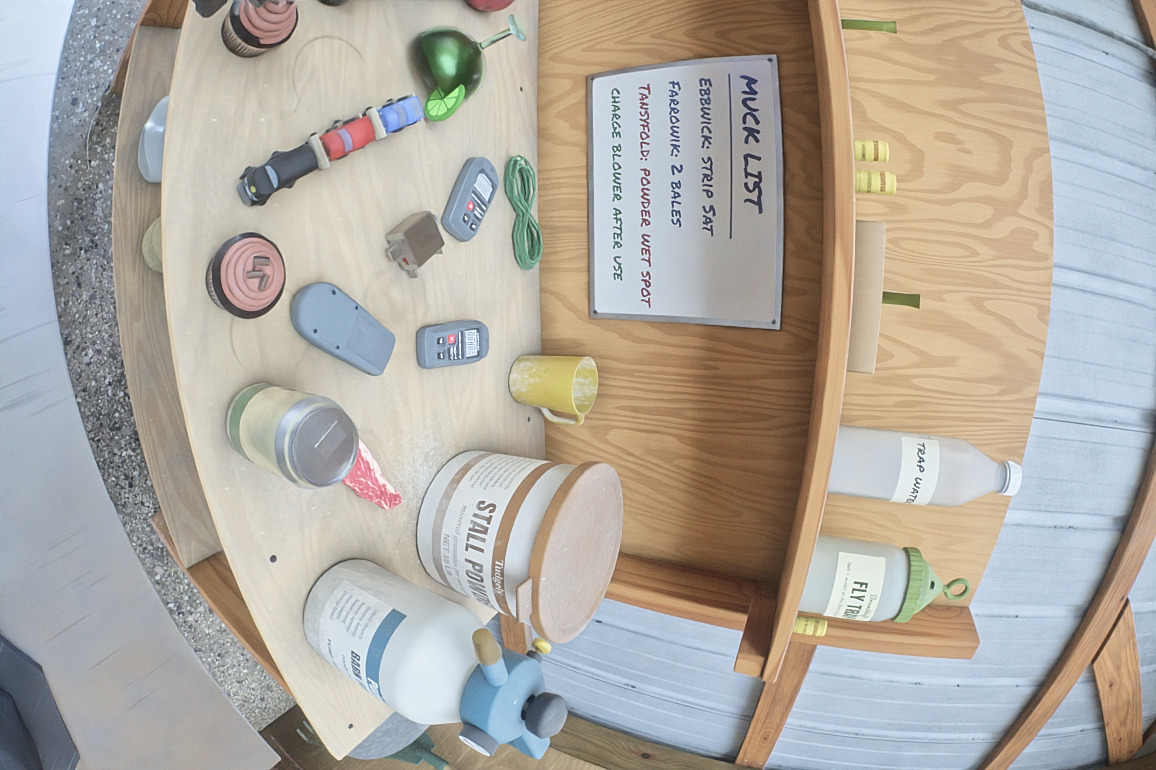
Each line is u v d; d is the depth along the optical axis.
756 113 0.511
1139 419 0.454
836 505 0.596
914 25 0.381
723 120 0.532
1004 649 0.647
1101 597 0.493
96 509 0.183
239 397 0.293
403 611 0.351
